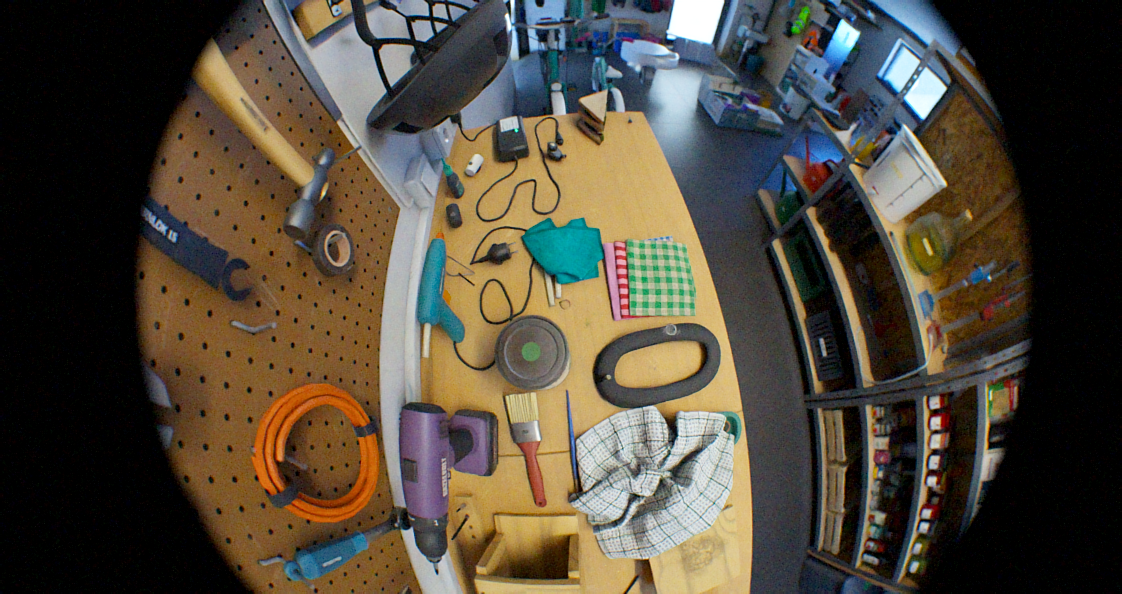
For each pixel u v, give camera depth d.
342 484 0.162
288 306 0.155
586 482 0.372
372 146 0.319
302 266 0.178
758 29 2.373
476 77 0.261
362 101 0.266
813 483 1.035
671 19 2.623
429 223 0.512
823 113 0.933
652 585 0.307
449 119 0.552
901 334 0.809
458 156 0.669
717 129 2.114
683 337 0.479
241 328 0.092
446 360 0.471
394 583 0.141
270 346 0.125
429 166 0.475
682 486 0.334
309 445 0.140
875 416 0.713
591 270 0.537
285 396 0.113
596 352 0.486
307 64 0.098
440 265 0.400
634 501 0.362
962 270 0.368
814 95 2.120
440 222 0.575
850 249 1.085
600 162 0.656
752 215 1.734
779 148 2.110
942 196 0.429
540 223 0.577
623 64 2.574
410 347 0.404
